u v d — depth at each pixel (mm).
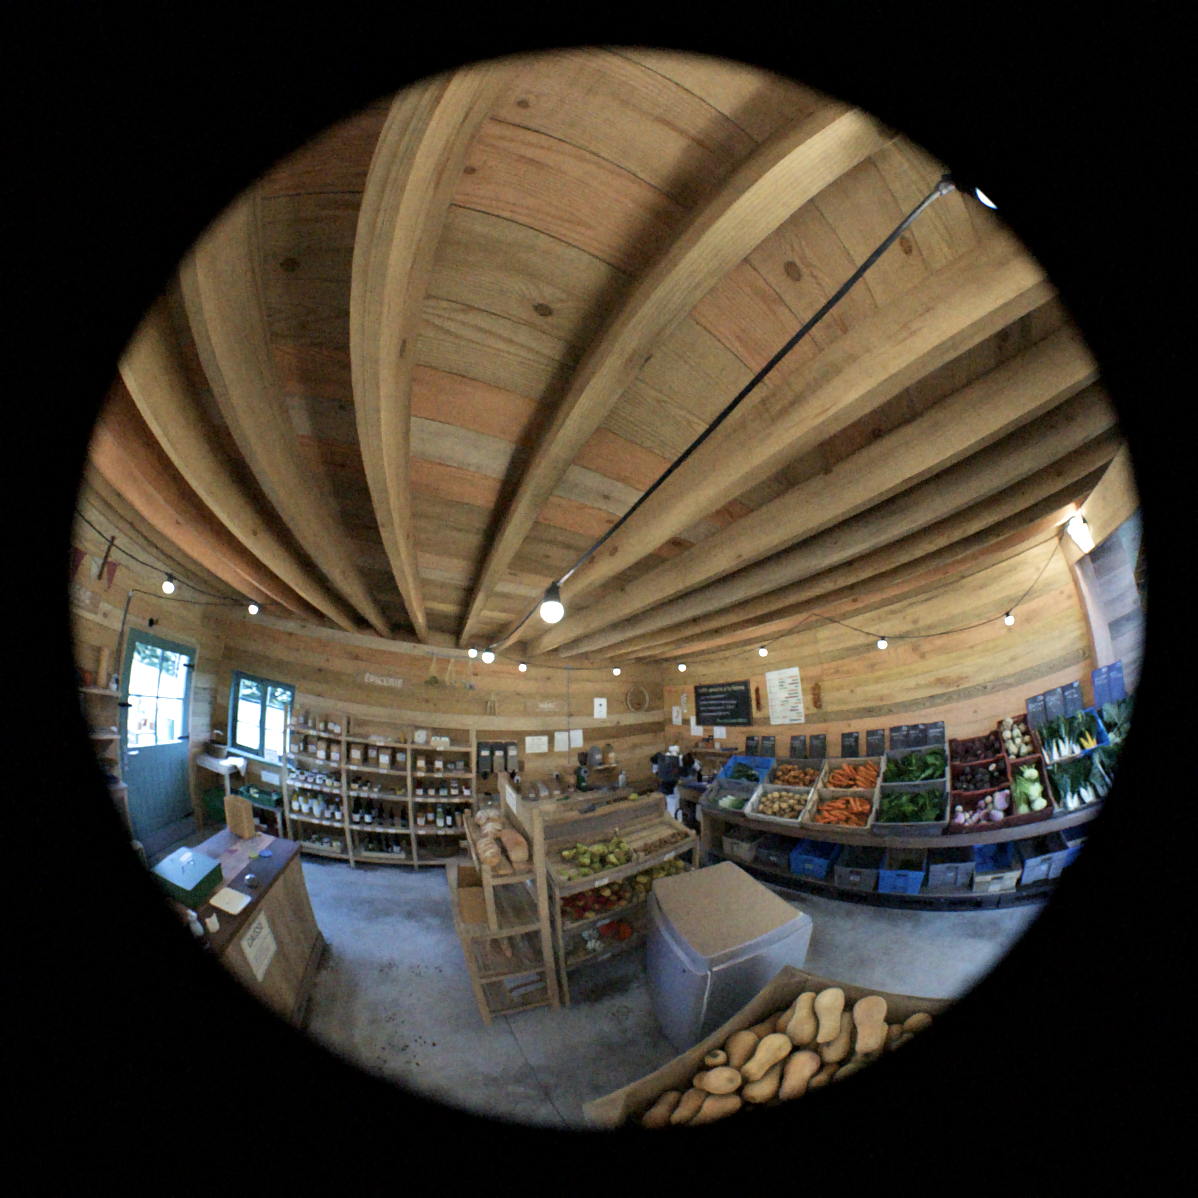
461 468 894
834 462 836
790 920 629
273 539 964
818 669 2681
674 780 2935
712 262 244
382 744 2231
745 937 613
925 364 272
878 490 690
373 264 178
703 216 206
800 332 189
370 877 1449
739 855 2173
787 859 1771
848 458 786
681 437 815
